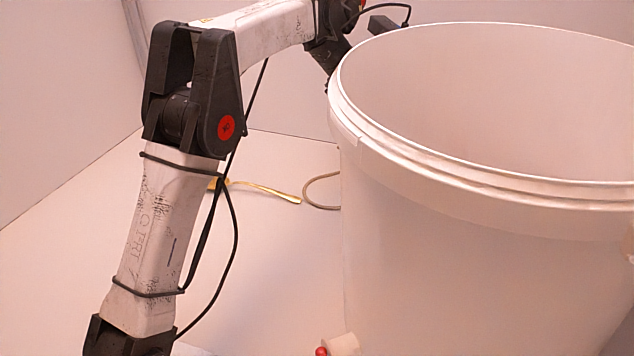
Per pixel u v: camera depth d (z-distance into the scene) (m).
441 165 0.335
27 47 0.855
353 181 0.449
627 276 0.375
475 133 0.679
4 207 0.872
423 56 0.611
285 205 0.896
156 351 0.481
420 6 0.829
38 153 0.918
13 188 0.882
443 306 0.422
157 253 0.464
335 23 0.620
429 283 0.415
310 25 0.581
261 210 0.887
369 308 0.515
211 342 0.654
